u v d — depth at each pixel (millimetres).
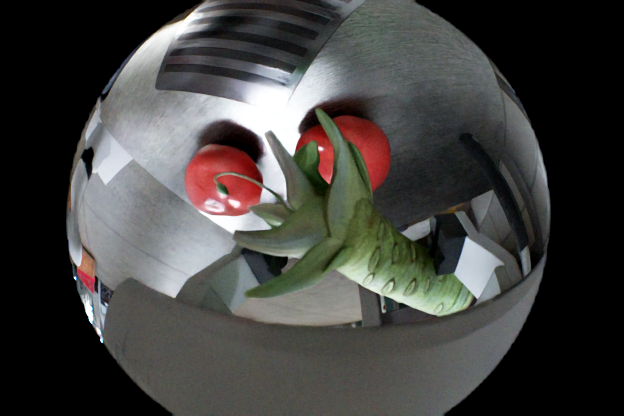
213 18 52
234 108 155
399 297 70
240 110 158
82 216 1064
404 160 216
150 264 2188
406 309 385
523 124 124
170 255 1876
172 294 3896
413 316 366
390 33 90
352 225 56
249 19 64
